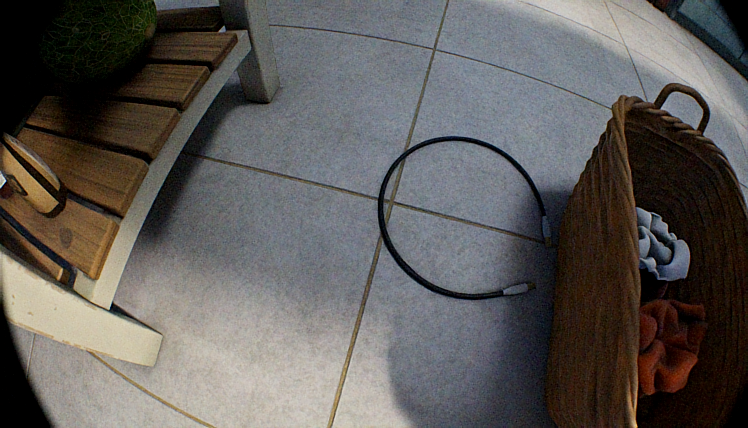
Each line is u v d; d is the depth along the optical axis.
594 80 0.623
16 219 0.232
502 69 0.597
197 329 0.368
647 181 0.405
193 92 0.325
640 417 0.334
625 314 0.219
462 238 0.443
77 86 0.324
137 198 0.284
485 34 0.646
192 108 0.338
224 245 0.417
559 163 0.509
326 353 0.372
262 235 0.427
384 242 0.434
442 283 0.416
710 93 0.728
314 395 0.350
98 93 0.317
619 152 0.282
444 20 0.656
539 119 0.547
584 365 0.275
